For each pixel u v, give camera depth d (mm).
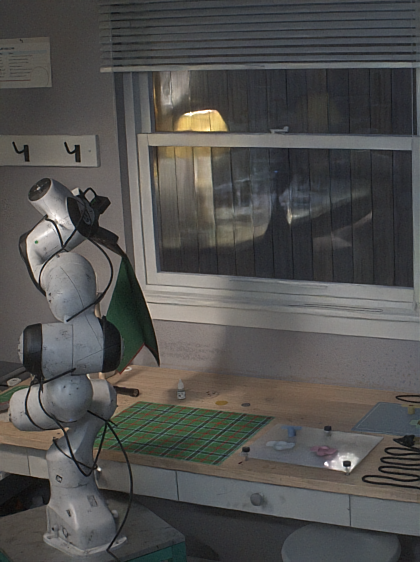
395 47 2769
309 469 2489
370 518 2452
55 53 3116
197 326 3188
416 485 2396
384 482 2400
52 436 2688
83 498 2408
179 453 2582
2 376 3430
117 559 2337
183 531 3396
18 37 3143
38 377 2101
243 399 2967
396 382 3031
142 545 2410
